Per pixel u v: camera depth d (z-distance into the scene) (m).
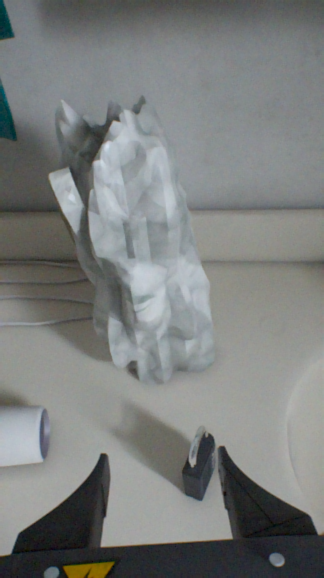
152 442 0.551
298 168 0.639
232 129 0.609
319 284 0.698
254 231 0.697
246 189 0.672
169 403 0.584
